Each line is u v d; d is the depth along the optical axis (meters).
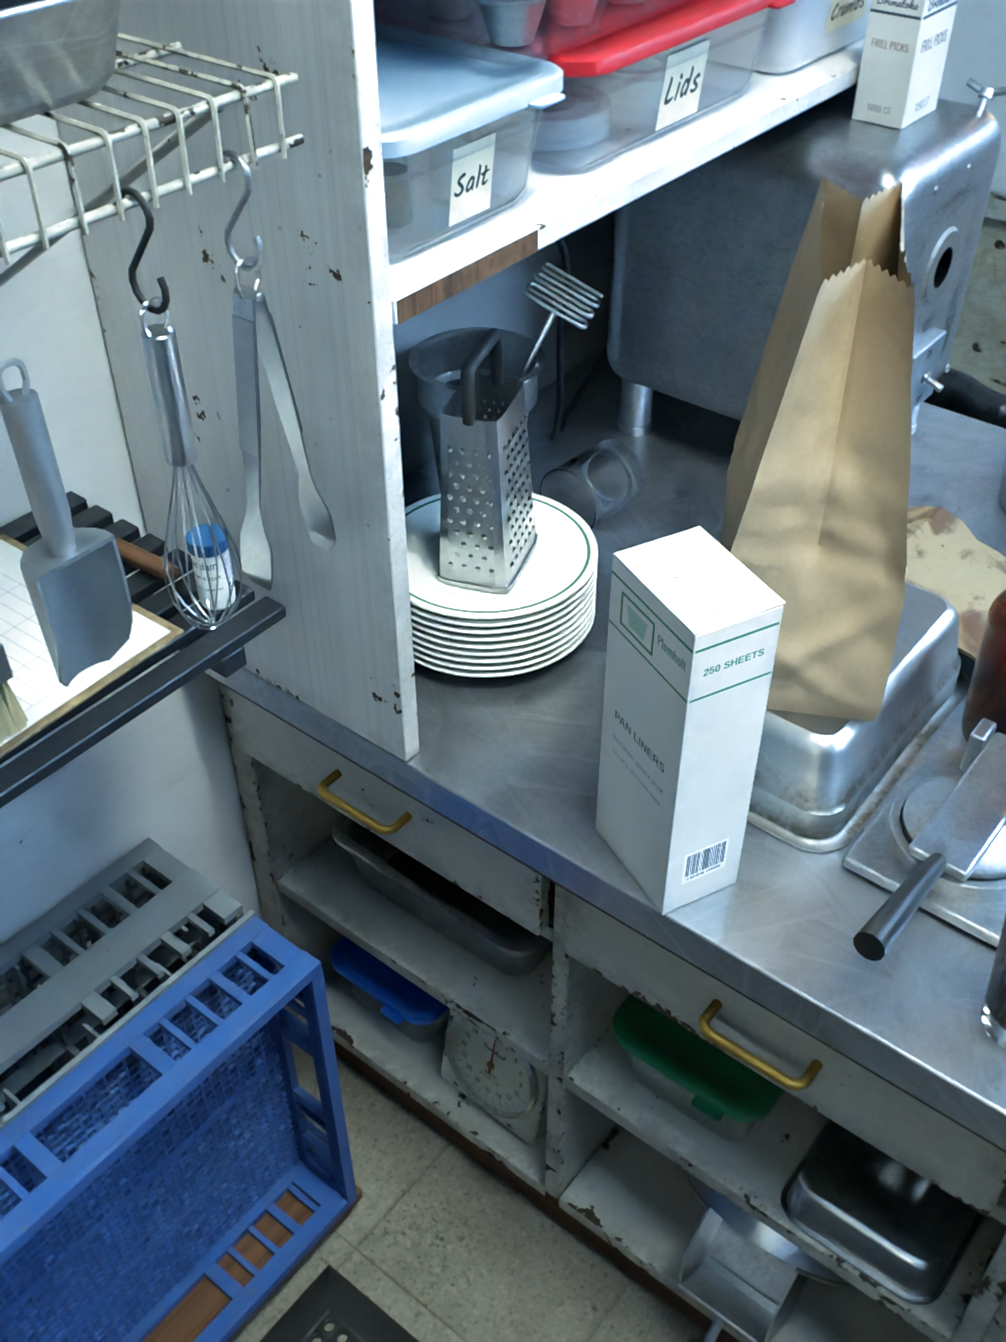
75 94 0.722
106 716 0.970
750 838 1.158
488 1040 1.667
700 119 1.245
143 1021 1.318
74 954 1.500
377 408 0.988
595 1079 1.466
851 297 0.933
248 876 1.714
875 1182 1.320
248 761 1.553
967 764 1.189
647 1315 1.636
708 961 1.088
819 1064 1.117
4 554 1.119
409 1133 1.826
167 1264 1.565
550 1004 1.542
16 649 1.022
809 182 1.336
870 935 0.970
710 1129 1.420
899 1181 1.321
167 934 1.402
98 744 1.391
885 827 1.146
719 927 1.083
